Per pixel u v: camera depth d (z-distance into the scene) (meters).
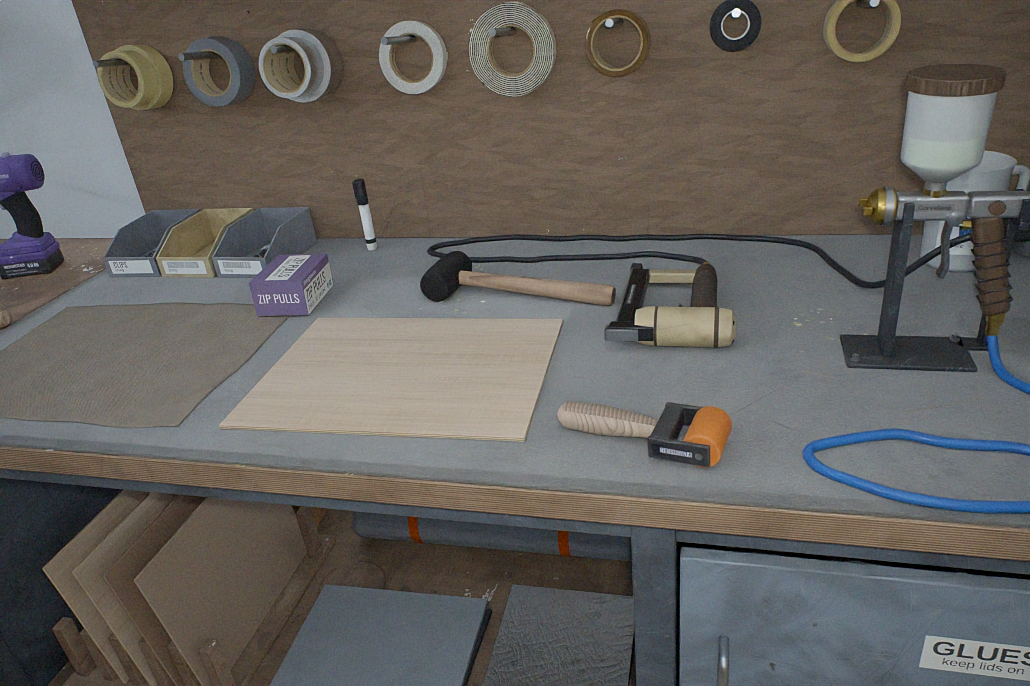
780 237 1.337
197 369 1.123
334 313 1.249
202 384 1.080
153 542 1.409
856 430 0.841
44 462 0.995
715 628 0.876
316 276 1.277
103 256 1.619
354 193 1.440
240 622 1.507
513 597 1.554
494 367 1.030
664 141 1.314
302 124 1.461
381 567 1.694
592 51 1.218
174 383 1.092
